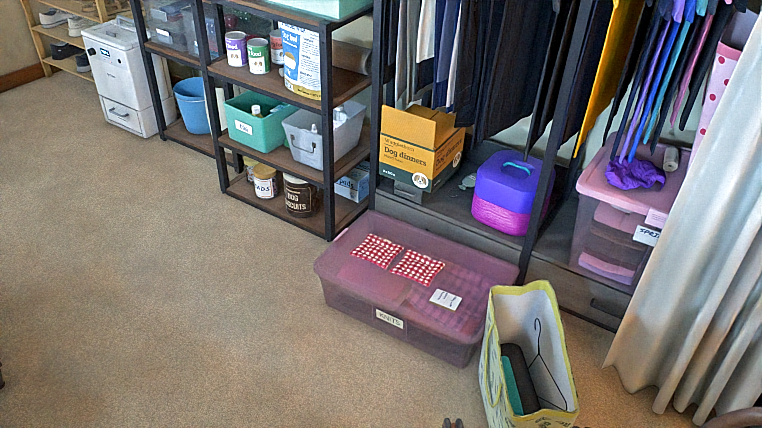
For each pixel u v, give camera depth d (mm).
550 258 2035
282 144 2486
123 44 2739
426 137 1983
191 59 2591
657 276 1717
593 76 1773
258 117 2333
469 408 1860
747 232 1414
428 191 2103
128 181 2745
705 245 1517
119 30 2871
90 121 3152
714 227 1481
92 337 2038
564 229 2156
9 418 1796
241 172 2824
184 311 2139
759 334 1652
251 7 2046
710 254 1575
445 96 2039
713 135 1439
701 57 1649
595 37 1643
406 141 2042
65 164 2837
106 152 2927
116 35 2824
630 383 1879
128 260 2337
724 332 1627
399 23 1891
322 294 2221
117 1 3039
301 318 2127
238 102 2484
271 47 2334
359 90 2215
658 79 1559
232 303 2175
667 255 1667
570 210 2245
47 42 3484
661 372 1883
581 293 2032
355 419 1819
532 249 2070
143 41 2707
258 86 2222
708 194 1475
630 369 1867
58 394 1863
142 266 2313
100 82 2975
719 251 1583
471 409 1857
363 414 1833
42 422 1788
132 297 2185
